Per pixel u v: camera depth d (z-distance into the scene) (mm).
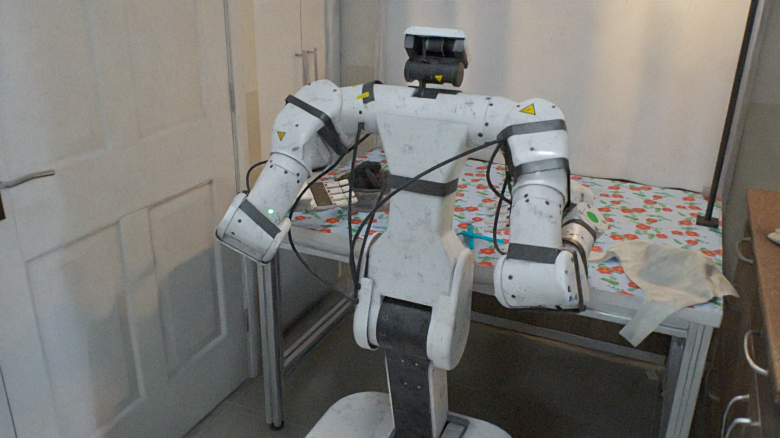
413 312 1392
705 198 2163
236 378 2402
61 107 1535
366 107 1329
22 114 1448
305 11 2428
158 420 2042
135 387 1936
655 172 2251
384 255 1386
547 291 1071
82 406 1753
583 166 2349
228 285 2257
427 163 1302
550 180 1126
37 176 1429
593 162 2332
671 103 2161
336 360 2605
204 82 1973
